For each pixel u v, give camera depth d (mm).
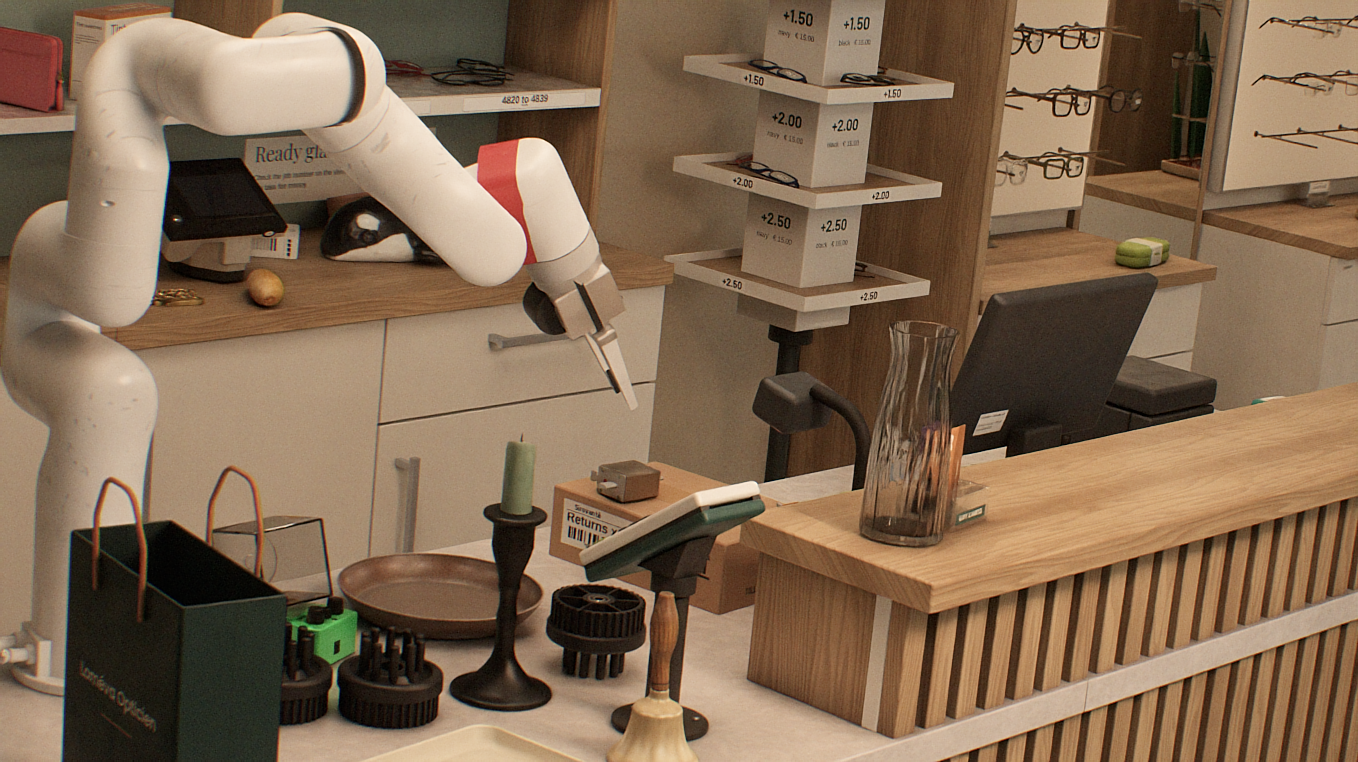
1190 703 3100
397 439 4384
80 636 2271
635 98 5242
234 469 2255
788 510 2800
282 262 4421
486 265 2708
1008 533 2813
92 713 2264
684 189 5399
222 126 2451
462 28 4852
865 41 5048
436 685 2579
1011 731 2829
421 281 4408
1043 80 6087
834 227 5100
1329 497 3168
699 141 5401
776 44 5045
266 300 4106
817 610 2733
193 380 4050
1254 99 6748
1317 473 3178
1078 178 6268
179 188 4209
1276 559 3175
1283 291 6645
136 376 2504
